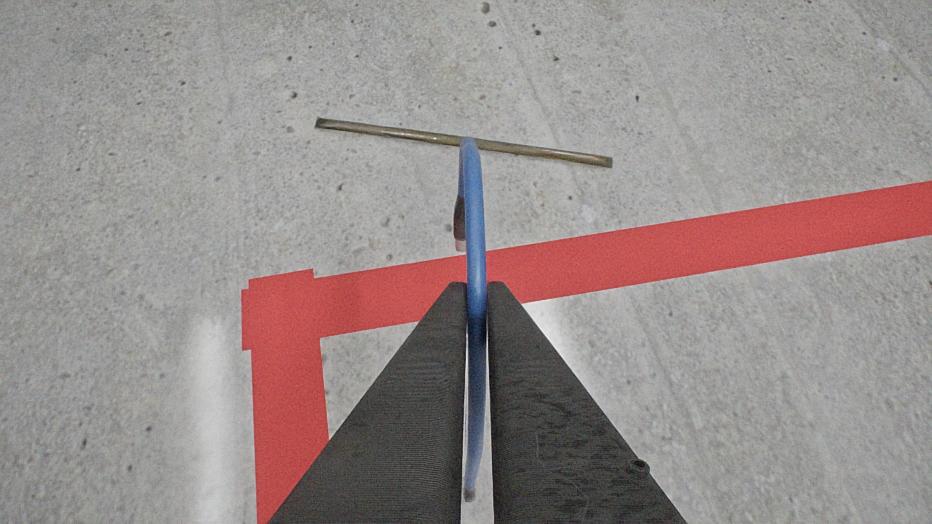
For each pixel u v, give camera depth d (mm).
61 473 259
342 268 308
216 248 313
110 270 306
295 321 293
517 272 308
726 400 278
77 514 251
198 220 321
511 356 98
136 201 326
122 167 336
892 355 290
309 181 334
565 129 354
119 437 266
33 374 279
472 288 124
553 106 362
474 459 157
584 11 403
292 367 283
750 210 328
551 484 67
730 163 344
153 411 272
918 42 394
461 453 86
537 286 304
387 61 378
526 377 91
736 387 281
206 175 335
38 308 295
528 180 336
